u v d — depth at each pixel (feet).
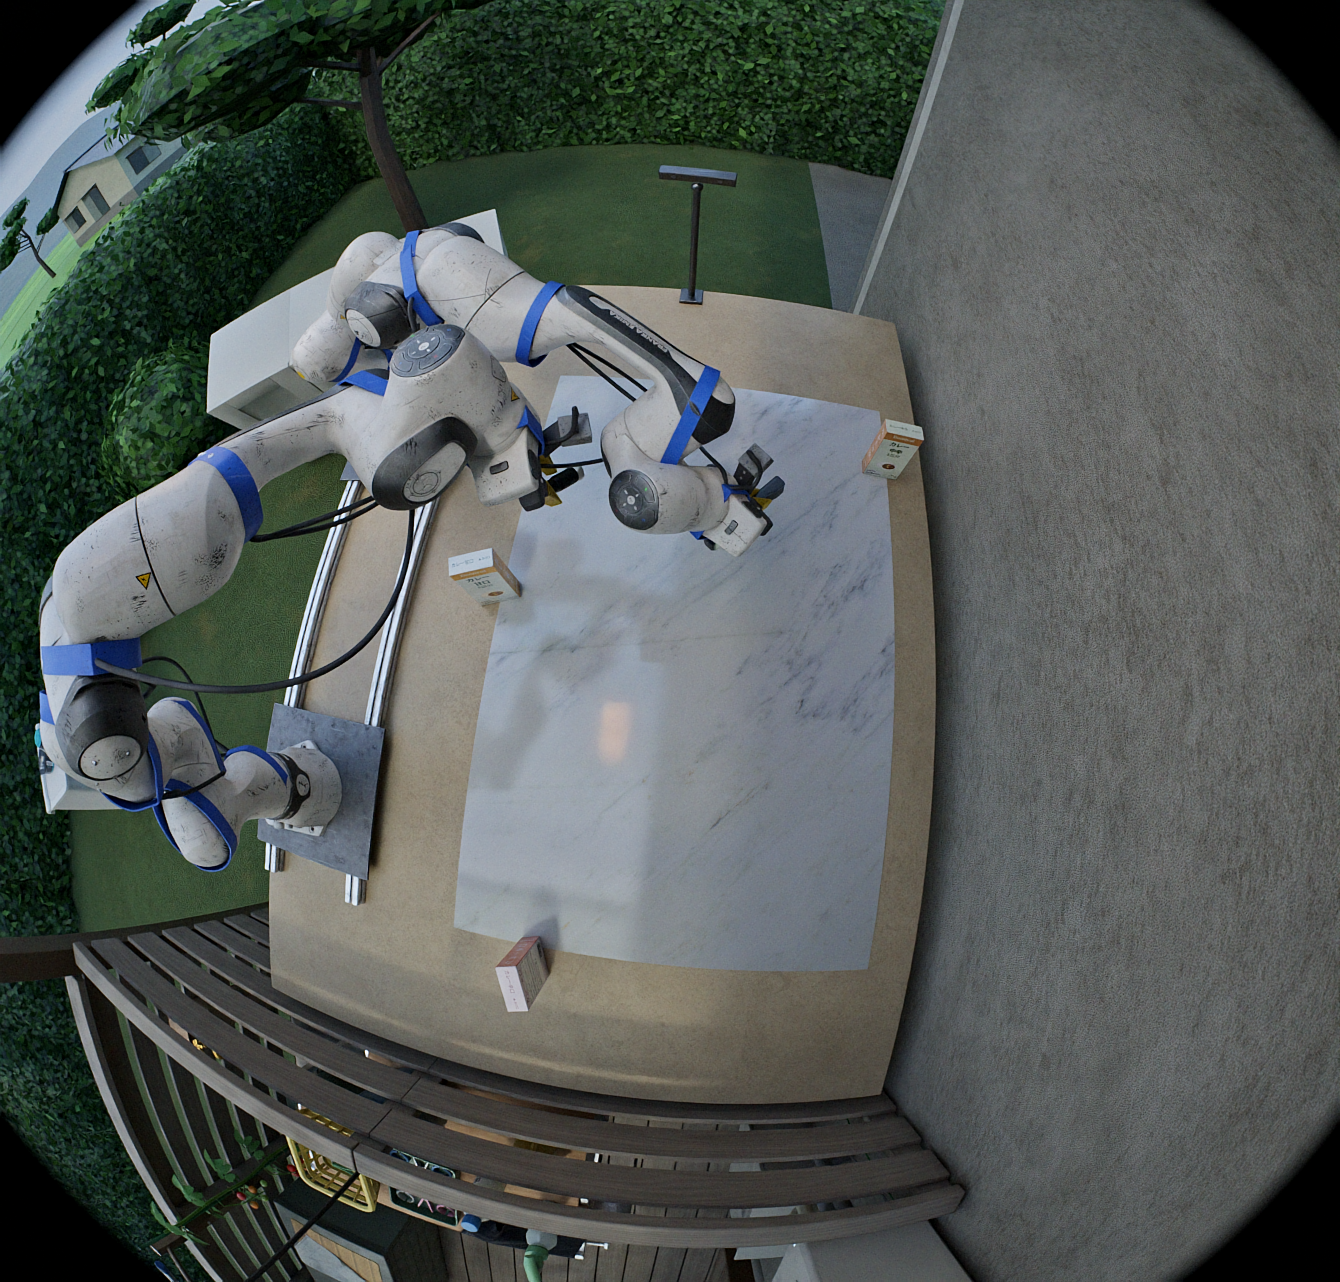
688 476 1.958
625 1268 3.078
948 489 3.471
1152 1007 0.930
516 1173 1.496
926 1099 2.037
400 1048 2.428
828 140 8.398
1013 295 2.353
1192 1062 0.599
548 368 3.691
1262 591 0.900
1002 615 2.676
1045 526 2.275
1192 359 1.093
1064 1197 0.665
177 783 1.456
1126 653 1.621
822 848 2.759
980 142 2.191
